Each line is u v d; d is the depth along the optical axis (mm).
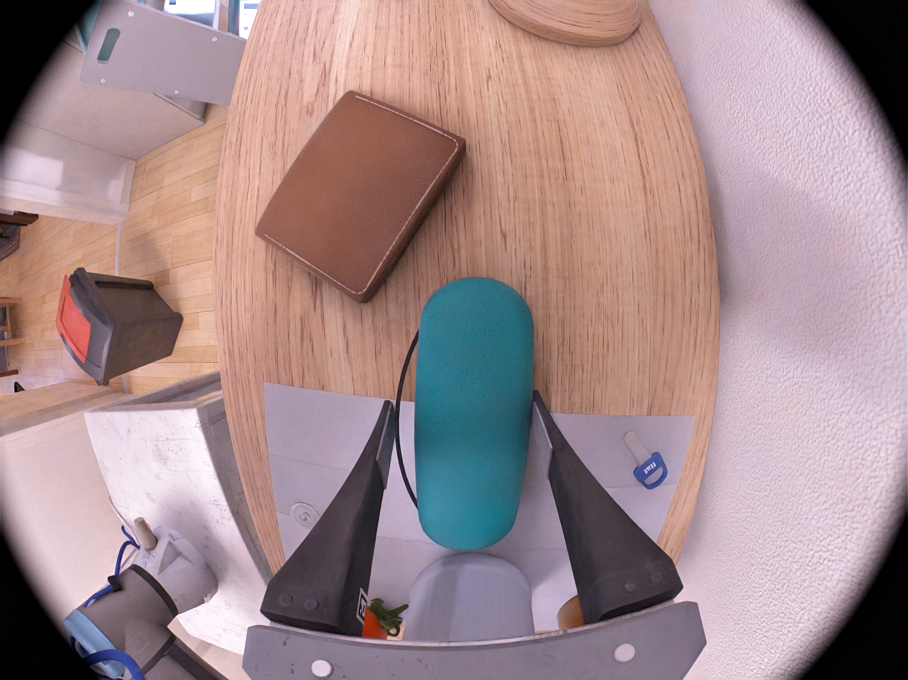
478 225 203
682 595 212
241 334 220
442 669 60
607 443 211
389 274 210
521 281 205
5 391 1518
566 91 190
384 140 184
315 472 226
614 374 206
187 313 1210
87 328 731
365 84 198
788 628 86
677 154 188
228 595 331
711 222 191
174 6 370
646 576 80
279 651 60
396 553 229
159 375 1254
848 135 69
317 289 213
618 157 192
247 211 211
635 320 202
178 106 909
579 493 121
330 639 67
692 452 208
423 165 184
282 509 232
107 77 393
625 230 197
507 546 222
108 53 355
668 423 207
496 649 64
